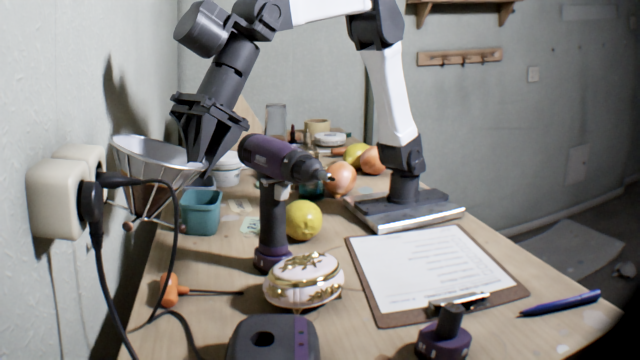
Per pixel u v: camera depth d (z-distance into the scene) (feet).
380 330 1.438
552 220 6.362
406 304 1.589
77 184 1.241
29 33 1.295
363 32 2.681
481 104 6.608
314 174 1.881
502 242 1.998
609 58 6.653
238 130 2.026
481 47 6.682
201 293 1.891
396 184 2.734
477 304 1.433
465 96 6.620
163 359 1.334
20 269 1.044
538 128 6.563
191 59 6.999
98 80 2.126
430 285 1.714
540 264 1.613
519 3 6.739
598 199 6.370
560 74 6.637
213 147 2.006
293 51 7.009
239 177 3.718
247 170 4.143
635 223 4.909
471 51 6.624
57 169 1.238
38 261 1.182
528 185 6.477
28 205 1.168
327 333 1.479
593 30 6.698
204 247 2.446
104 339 1.755
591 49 6.670
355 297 1.754
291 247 2.409
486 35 6.697
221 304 1.784
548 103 6.597
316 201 3.196
